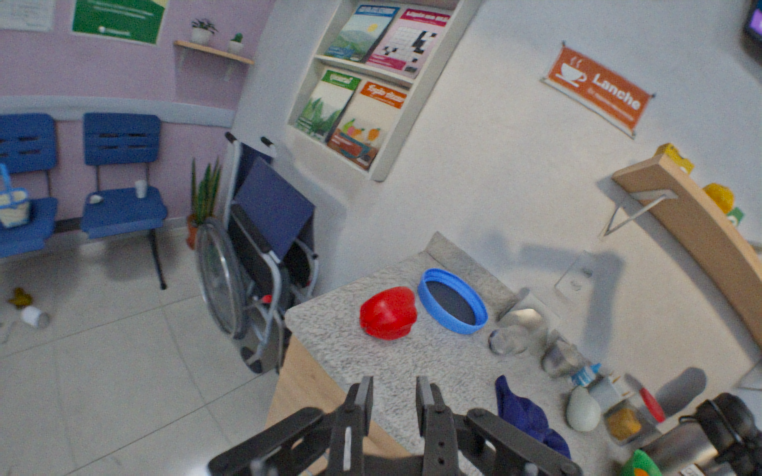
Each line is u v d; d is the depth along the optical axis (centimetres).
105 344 62.5
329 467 5.8
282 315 111.4
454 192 64.0
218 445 64.8
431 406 10.2
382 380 29.5
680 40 18.0
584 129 40.8
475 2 41.9
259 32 96.6
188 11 61.3
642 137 32.6
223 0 68.9
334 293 39.1
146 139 84.4
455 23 44.3
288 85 92.3
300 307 33.3
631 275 40.4
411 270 57.5
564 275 50.2
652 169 22.8
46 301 50.5
